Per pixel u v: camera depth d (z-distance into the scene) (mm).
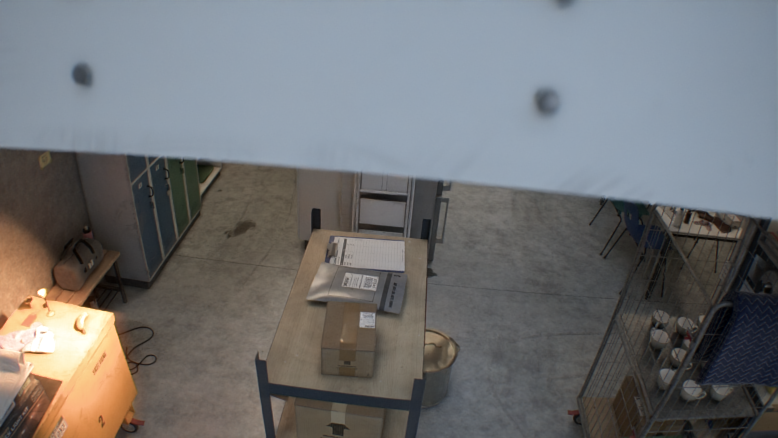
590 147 472
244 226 4959
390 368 1675
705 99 431
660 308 4161
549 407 3272
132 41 462
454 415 3217
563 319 4035
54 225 3331
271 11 439
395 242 2287
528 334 3881
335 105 479
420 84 461
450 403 3301
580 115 457
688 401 2141
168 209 4293
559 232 5148
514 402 3313
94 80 486
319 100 478
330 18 438
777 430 2445
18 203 2898
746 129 438
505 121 469
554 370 3562
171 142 514
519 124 469
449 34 435
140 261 3941
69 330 2411
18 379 1821
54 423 2008
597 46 423
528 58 437
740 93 421
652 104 442
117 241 3868
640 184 484
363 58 454
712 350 1866
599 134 464
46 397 1964
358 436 1774
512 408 3269
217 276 4296
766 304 1664
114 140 520
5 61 481
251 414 3138
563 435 3069
